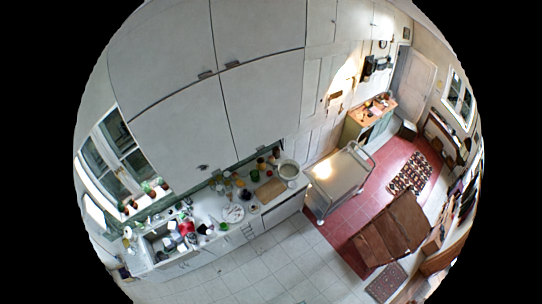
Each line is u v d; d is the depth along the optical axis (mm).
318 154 3284
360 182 2639
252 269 2359
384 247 1985
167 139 1066
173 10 532
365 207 2885
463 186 2172
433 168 3270
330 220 2791
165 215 1880
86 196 860
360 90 2762
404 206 1587
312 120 2468
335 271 2304
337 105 2582
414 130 3477
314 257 2459
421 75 2945
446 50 1707
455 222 1808
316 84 2040
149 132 942
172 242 1808
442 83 2553
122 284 1545
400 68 3450
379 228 1819
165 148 1096
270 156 2266
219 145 1392
